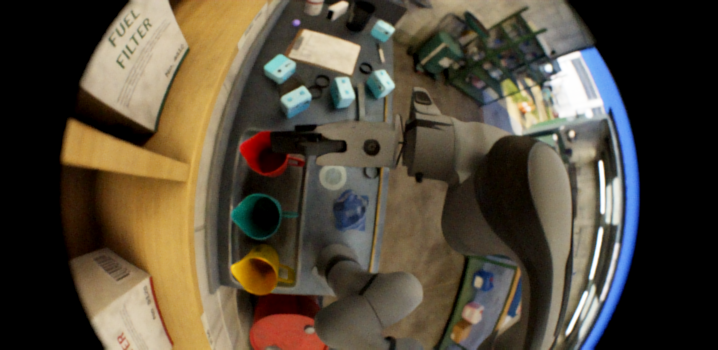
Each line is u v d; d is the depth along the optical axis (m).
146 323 0.052
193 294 0.102
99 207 0.054
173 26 0.052
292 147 0.225
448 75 1.971
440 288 1.972
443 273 1.980
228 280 0.535
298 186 0.626
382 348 0.247
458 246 0.183
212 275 0.459
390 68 0.762
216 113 0.432
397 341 0.274
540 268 0.066
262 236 0.448
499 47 1.304
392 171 1.763
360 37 0.720
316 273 0.637
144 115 0.069
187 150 0.106
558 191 0.062
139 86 0.051
